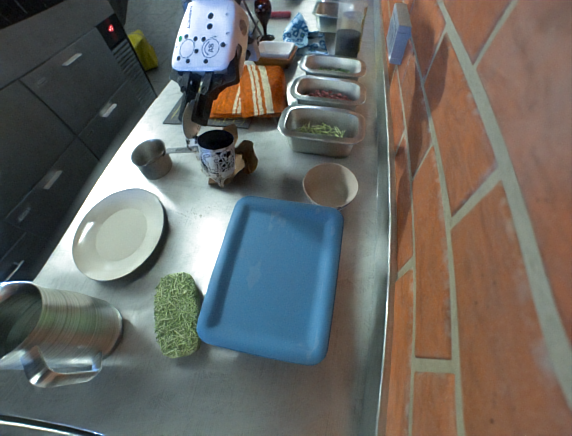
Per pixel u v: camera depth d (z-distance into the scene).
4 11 0.962
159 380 0.342
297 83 0.575
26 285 0.272
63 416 0.318
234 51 0.310
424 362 0.207
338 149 0.515
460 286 0.172
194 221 0.473
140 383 0.339
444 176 0.233
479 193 0.169
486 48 0.174
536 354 0.100
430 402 0.177
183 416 0.319
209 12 0.299
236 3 0.297
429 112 0.288
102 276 0.402
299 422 0.317
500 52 0.153
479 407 0.126
